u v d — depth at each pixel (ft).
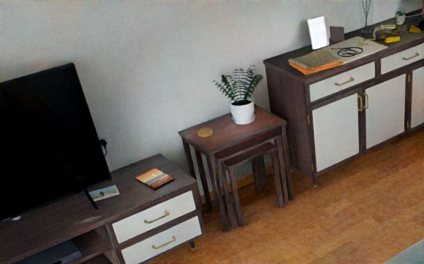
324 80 12.278
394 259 8.666
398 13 14.152
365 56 12.745
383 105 13.802
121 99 11.156
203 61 11.912
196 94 12.143
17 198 9.835
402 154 14.987
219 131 12.038
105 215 10.320
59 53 10.083
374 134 14.053
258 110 12.734
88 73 10.546
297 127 12.936
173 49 11.383
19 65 9.765
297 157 13.491
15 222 10.220
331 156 13.433
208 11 11.501
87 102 10.766
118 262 10.926
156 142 12.040
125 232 10.658
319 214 13.068
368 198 13.505
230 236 12.528
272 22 12.553
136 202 10.608
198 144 11.645
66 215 10.347
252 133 11.943
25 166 9.687
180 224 11.376
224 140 11.743
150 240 11.090
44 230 10.022
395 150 15.150
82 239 10.854
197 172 13.025
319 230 12.619
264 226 12.773
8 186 9.653
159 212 10.940
